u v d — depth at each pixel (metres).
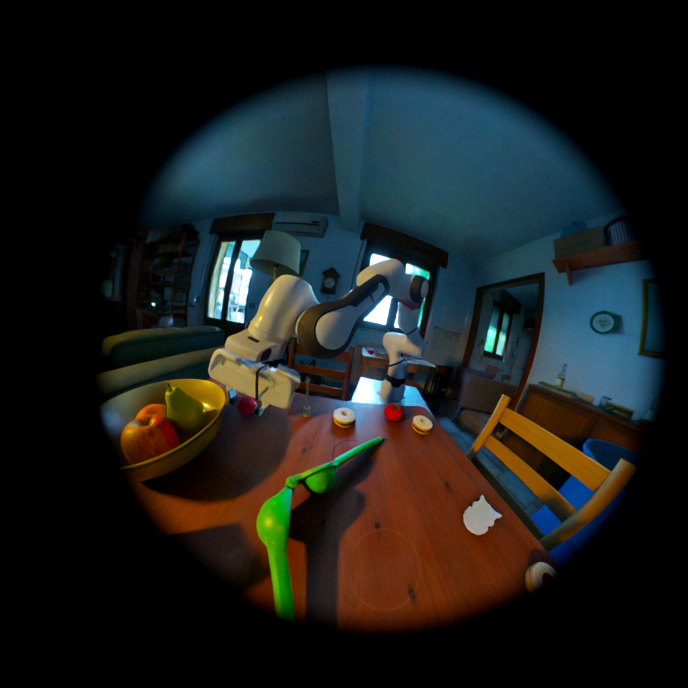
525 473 0.167
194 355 0.239
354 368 1.797
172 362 0.154
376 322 1.945
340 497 0.123
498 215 0.800
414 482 0.163
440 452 0.237
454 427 1.348
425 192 0.877
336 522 0.088
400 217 1.347
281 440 0.186
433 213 1.142
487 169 0.418
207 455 0.086
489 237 1.164
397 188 0.899
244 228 1.094
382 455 0.218
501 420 0.306
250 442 0.151
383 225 1.565
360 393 0.712
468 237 1.335
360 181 0.737
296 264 0.768
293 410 0.280
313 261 1.519
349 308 0.218
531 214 0.567
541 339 0.874
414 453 0.231
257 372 0.188
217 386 0.161
